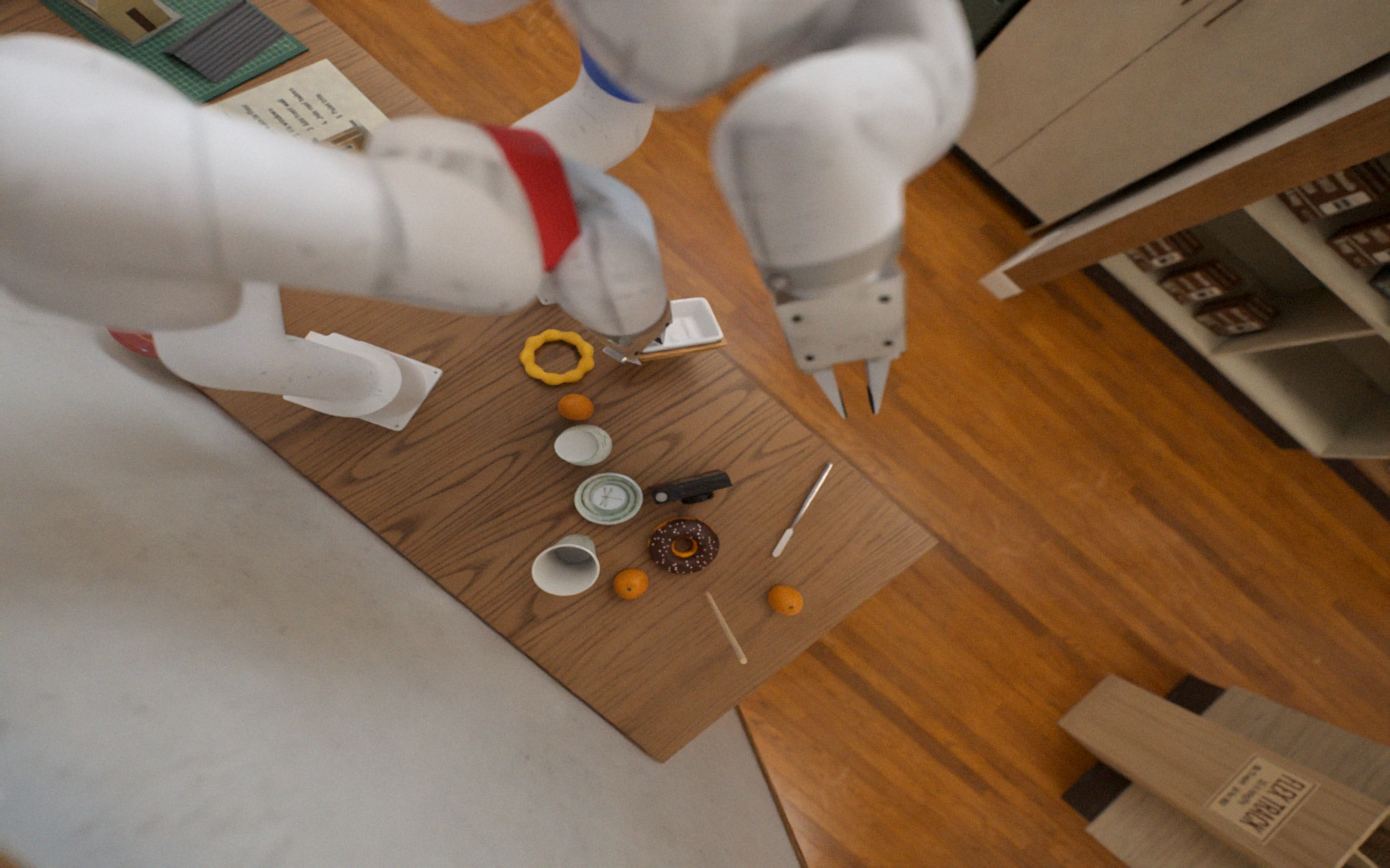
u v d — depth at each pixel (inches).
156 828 9.47
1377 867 37.46
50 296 7.23
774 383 57.92
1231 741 47.26
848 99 6.22
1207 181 38.18
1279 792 42.28
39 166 4.93
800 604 24.04
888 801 55.25
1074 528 61.06
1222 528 63.65
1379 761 45.24
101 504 14.71
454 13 9.23
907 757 55.96
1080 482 61.73
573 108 15.05
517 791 16.79
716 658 25.07
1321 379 62.47
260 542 18.17
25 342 18.29
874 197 7.41
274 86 24.84
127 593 12.98
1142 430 63.47
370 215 6.97
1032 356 62.45
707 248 58.37
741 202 7.93
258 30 24.51
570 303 10.89
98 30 23.95
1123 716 54.82
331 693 14.83
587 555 24.50
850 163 6.73
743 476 26.07
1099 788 56.19
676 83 6.88
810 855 53.69
